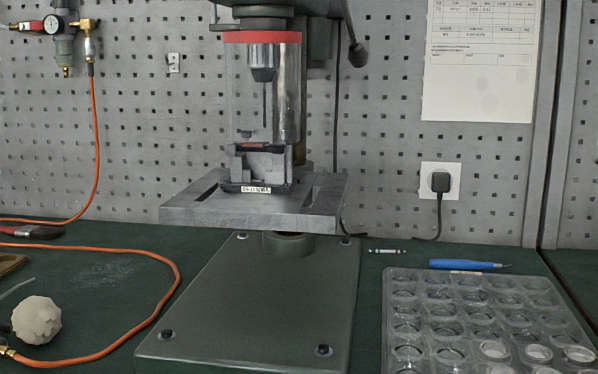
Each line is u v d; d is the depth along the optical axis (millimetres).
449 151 1022
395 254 999
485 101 987
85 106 1131
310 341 634
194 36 1053
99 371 628
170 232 1116
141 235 1098
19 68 1136
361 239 1078
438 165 1032
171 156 1124
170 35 1061
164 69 1080
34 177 1196
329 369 579
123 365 642
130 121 1121
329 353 606
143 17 1061
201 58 1096
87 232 1114
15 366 629
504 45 957
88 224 1166
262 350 615
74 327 729
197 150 1111
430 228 1065
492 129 998
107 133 1137
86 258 975
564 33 925
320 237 986
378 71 1008
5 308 775
